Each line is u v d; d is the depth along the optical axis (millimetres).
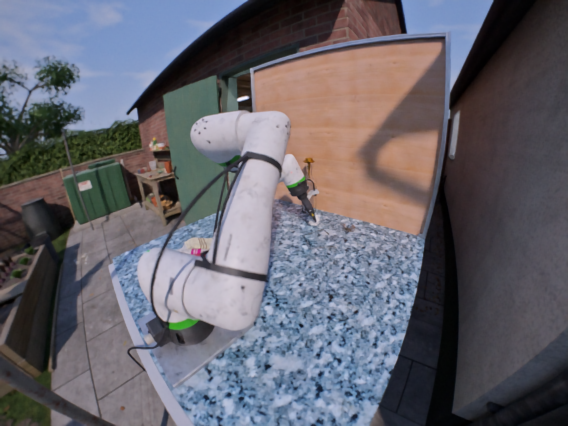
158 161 3864
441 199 3591
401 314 498
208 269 323
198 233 1028
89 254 2274
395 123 793
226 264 327
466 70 1056
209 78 1777
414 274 647
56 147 3347
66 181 2693
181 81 2305
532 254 433
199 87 1868
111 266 741
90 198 3159
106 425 387
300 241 924
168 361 376
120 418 662
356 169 1008
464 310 909
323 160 1117
